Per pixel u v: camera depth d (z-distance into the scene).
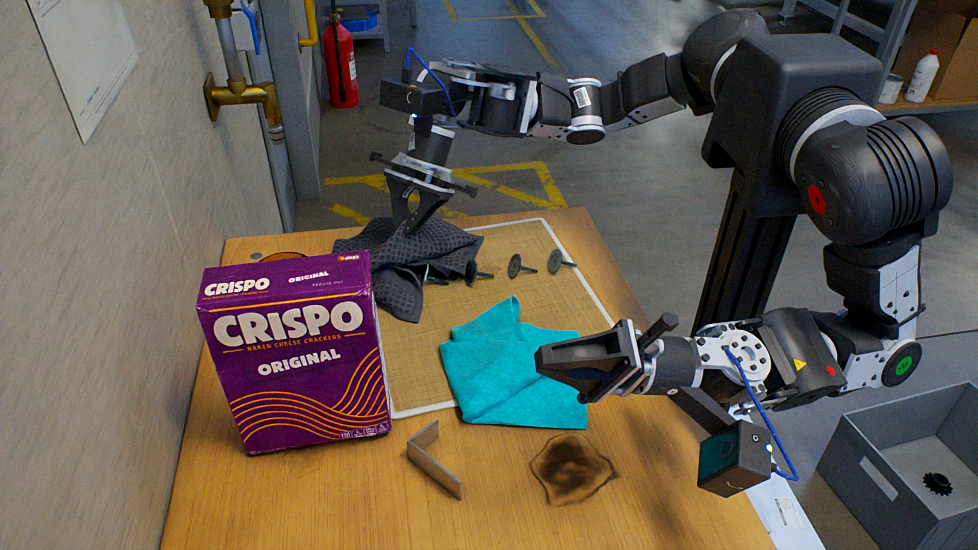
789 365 0.649
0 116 0.454
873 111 0.627
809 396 0.656
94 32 0.624
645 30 4.639
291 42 2.392
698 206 2.801
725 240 0.845
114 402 0.589
